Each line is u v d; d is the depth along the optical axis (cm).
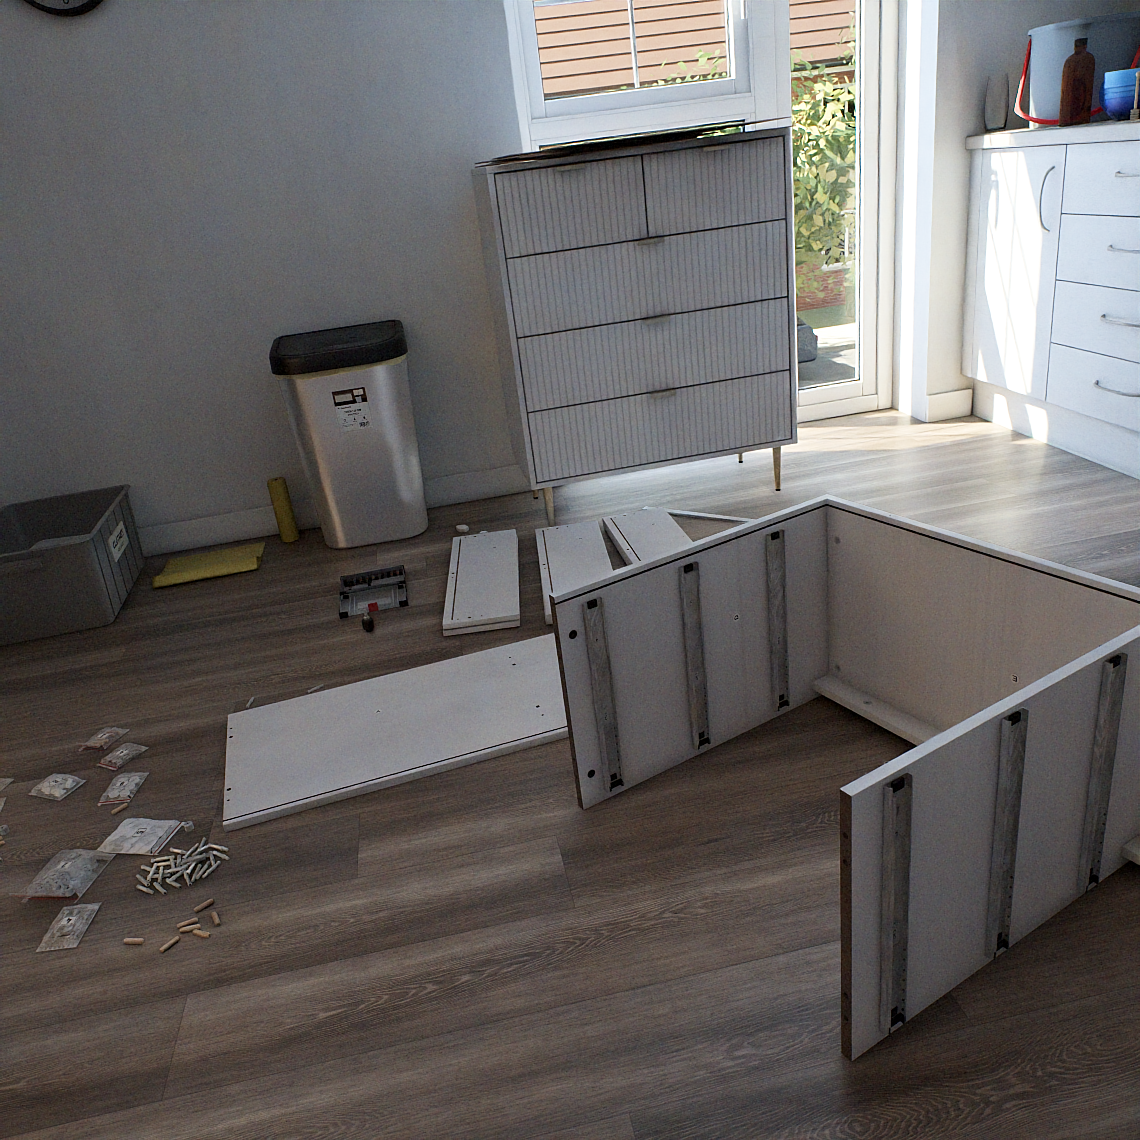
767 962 123.7
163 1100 115.5
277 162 266.8
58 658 237.8
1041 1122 100.0
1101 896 127.1
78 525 288.4
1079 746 115.5
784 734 170.1
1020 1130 99.5
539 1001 122.4
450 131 271.6
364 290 283.6
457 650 215.6
